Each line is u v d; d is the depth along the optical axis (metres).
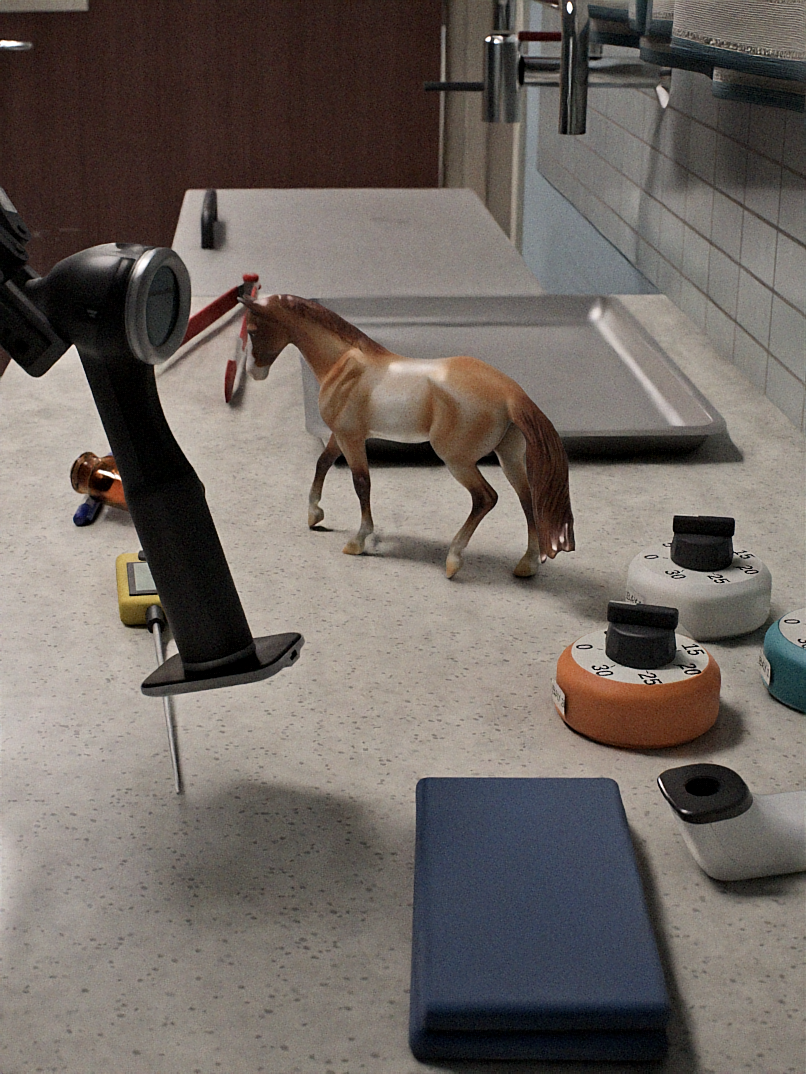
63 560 1.013
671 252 1.684
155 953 0.636
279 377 1.401
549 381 1.395
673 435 1.208
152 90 3.600
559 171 2.313
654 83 1.687
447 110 3.722
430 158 3.705
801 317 1.276
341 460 1.200
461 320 1.579
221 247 2.034
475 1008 0.572
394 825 0.731
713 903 0.676
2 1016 0.596
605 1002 0.574
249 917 0.661
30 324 0.692
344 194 2.405
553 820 0.690
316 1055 0.581
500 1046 0.575
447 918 0.621
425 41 3.619
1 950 0.635
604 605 0.962
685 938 0.652
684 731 0.798
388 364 0.984
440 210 2.293
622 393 1.366
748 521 1.096
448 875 0.649
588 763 0.786
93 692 0.846
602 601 0.968
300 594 0.970
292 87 3.626
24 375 1.398
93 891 0.676
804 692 0.830
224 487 1.142
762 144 1.365
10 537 1.047
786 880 0.692
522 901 0.633
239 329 1.553
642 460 1.211
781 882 0.690
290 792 0.756
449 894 0.637
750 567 0.932
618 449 1.212
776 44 0.929
